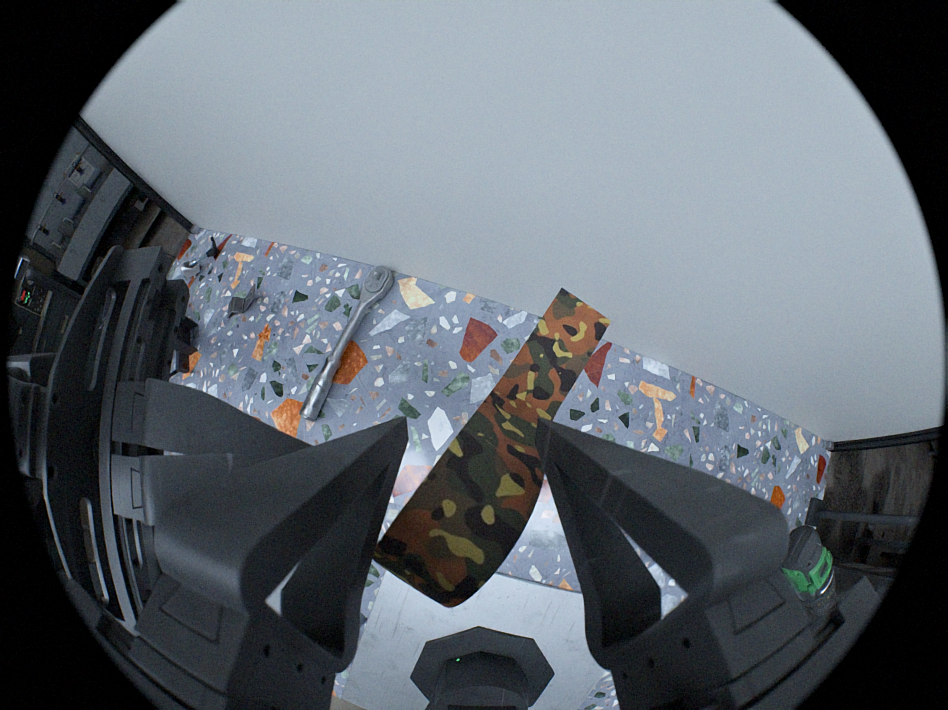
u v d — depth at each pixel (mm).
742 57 54
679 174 144
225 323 453
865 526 781
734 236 161
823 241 109
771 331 225
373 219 330
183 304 93
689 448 385
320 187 288
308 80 144
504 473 89
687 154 127
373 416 410
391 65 131
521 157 186
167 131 184
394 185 259
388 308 447
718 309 245
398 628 327
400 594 342
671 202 168
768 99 64
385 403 414
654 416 399
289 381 424
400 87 148
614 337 406
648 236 209
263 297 461
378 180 257
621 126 132
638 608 50
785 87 51
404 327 439
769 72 51
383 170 241
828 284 132
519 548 364
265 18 80
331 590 51
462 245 329
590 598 56
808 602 135
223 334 448
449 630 327
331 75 140
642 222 199
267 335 444
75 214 778
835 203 80
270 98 160
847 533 813
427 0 82
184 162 257
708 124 101
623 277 275
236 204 369
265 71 129
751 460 373
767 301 195
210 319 457
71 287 891
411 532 76
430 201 269
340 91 155
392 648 318
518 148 179
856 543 760
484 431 102
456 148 196
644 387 409
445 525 76
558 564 356
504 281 377
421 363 426
